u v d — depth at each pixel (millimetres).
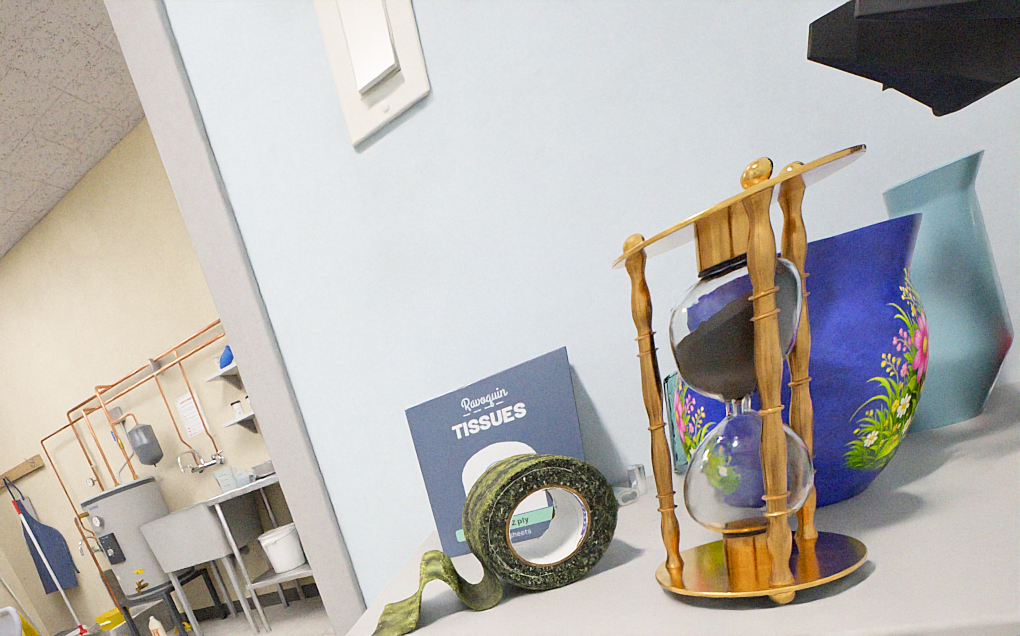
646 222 393
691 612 230
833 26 191
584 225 408
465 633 293
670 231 178
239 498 3332
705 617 222
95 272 3339
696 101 357
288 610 3625
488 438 390
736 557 230
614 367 439
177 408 3517
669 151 372
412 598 359
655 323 416
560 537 319
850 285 232
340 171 460
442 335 482
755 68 340
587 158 391
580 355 445
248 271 520
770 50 335
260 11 435
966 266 292
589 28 363
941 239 294
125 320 3398
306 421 573
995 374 306
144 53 472
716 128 358
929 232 296
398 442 541
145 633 4163
